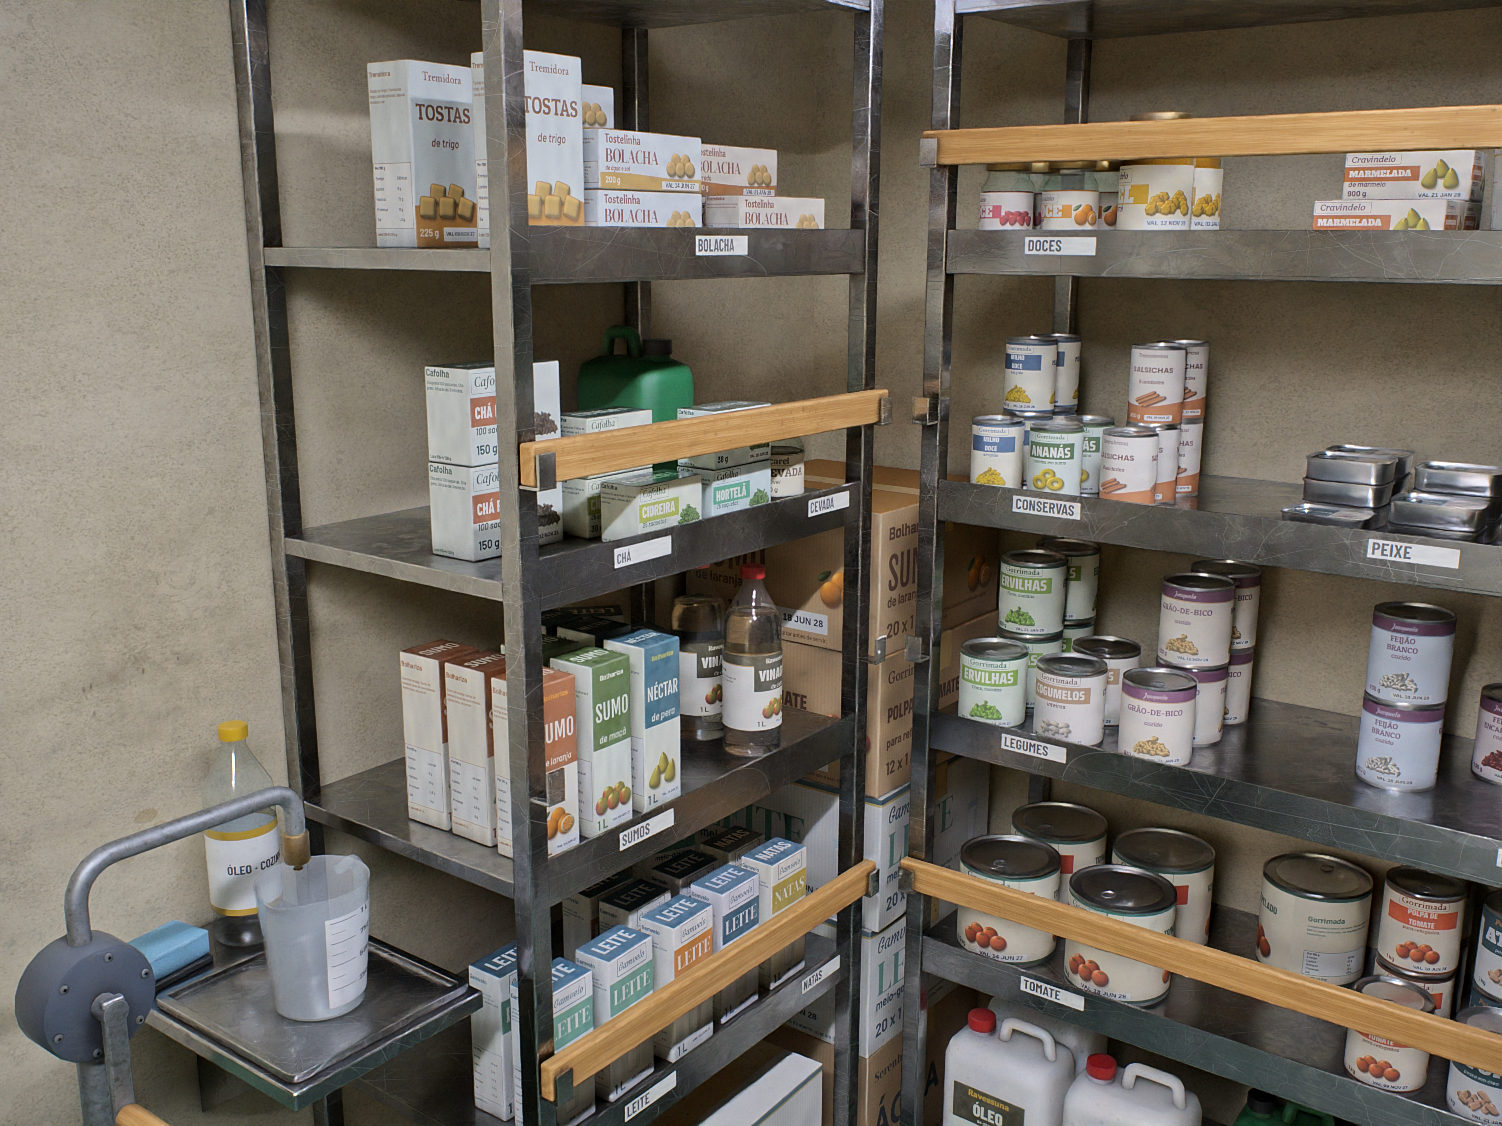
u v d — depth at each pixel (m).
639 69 2.138
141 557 1.639
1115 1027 2.028
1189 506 1.978
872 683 2.200
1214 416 2.232
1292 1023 2.011
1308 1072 1.865
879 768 2.227
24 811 1.571
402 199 1.572
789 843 2.121
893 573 2.182
